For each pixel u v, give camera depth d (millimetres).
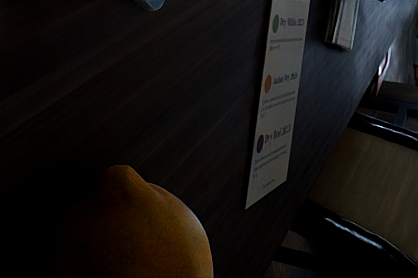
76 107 290
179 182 398
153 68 349
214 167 447
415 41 7406
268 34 506
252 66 490
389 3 1026
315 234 1058
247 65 480
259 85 508
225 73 443
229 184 478
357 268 1267
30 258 274
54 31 269
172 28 363
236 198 495
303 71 621
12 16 245
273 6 509
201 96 411
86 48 291
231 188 483
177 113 383
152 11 340
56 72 273
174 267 260
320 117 707
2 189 252
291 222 653
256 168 522
